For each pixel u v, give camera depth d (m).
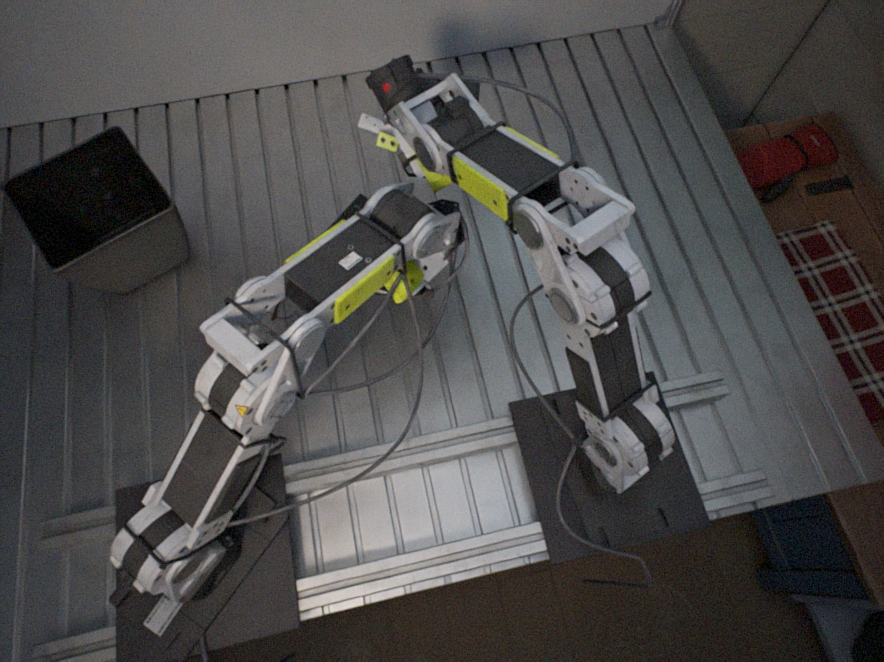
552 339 0.969
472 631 1.459
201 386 0.571
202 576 0.719
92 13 0.960
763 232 1.049
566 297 0.557
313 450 0.898
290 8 1.025
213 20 1.015
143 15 0.981
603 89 1.170
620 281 0.545
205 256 1.023
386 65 0.693
